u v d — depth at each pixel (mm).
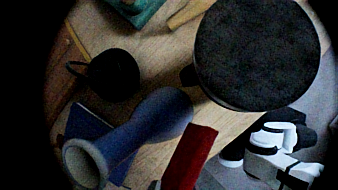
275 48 100
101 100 313
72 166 68
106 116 314
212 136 91
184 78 178
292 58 98
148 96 178
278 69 101
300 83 98
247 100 108
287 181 439
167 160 305
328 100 1037
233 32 105
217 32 107
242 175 1177
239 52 105
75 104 303
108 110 312
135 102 303
